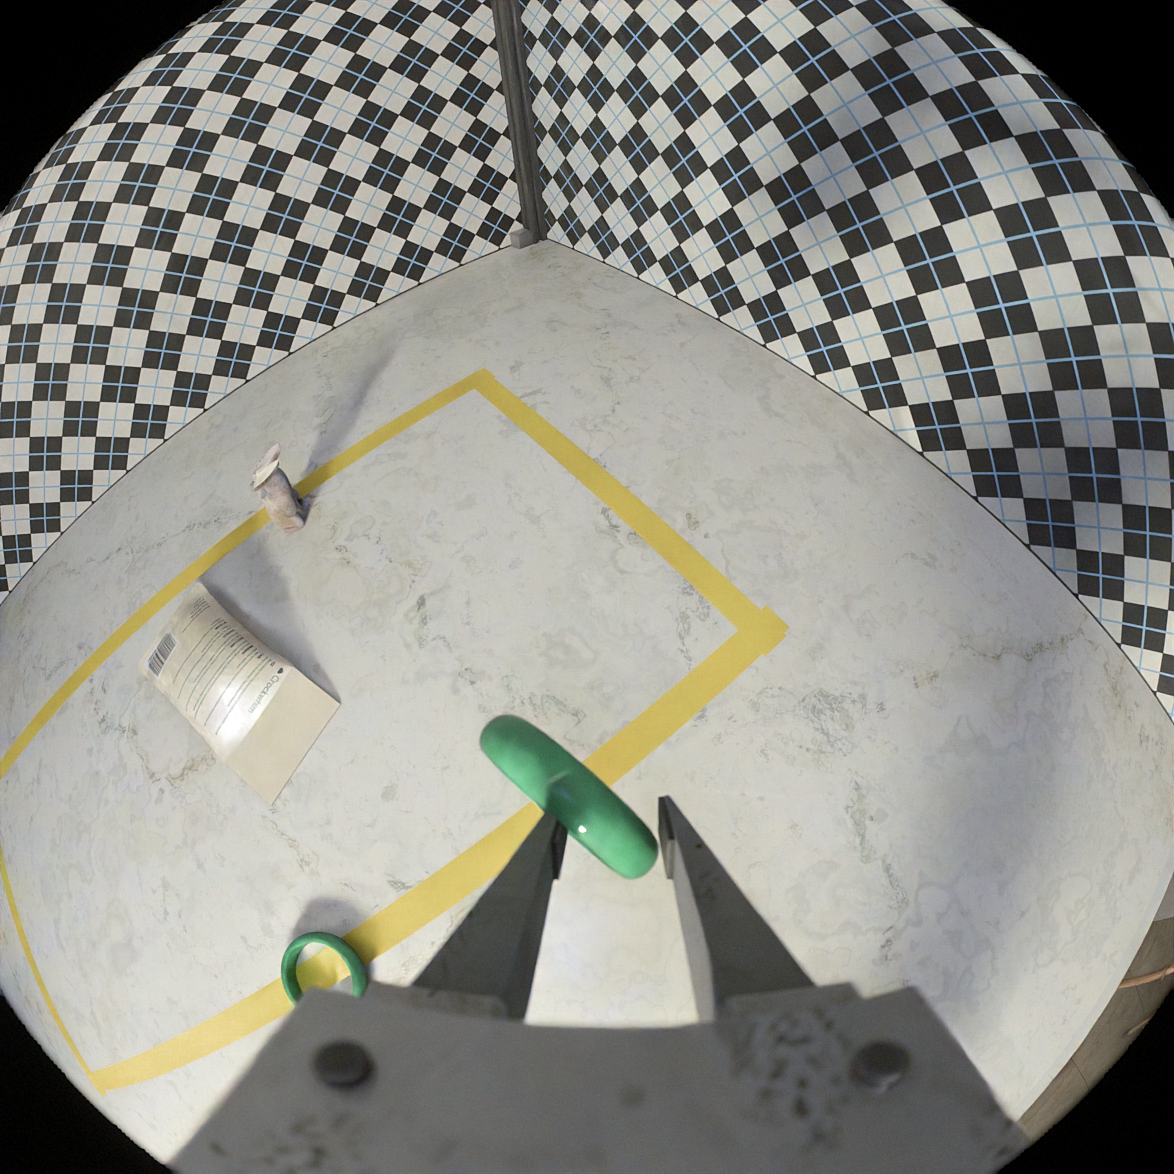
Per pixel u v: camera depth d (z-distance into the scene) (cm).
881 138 28.6
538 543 46.0
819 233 41.3
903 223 33.5
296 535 48.8
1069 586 39.8
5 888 29.0
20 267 25.4
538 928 10.2
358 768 37.3
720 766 36.0
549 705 39.1
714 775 35.7
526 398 55.5
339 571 46.2
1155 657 32.1
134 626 45.1
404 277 69.1
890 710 36.7
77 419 46.8
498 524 47.3
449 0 35.3
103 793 36.2
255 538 49.1
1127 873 26.1
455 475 50.7
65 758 37.8
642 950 30.3
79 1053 20.1
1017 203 23.2
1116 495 30.4
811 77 28.1
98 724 39.7
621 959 30.1
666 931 30.8
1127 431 26.5
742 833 33.6
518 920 8.8
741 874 32.3
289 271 56.4
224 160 38.3
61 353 39.2
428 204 61.9
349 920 31.8
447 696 39.8
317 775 37.1
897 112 25.3
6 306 27.2
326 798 36.3
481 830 34.9
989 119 19.1
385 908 32.2
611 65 41.2
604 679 39.8
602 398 54.7
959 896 29.2
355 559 46.7
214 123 33.1
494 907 9.3
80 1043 21.2
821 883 31.3
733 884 9.9
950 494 46.4
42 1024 19.7
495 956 7.6
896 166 29.7
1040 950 25.4
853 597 41.6
